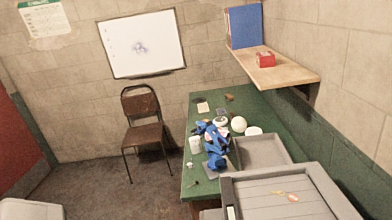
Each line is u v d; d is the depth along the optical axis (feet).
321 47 2.802
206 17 6.788
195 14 6.748
